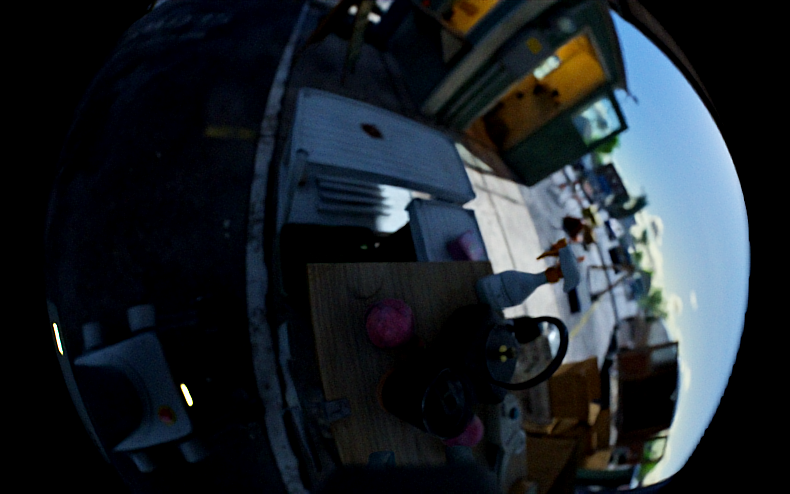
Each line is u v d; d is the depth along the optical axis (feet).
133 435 0.554
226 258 2.749
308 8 6.860
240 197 3.114
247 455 1.944
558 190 16.942
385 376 0.988
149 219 2.148
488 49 4.698
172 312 2.089
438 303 1.368
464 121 7.786
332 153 2.198
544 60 4.821
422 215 2.924
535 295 7.230
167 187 2.411
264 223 3.231
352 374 0.951
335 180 3.765
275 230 3.298
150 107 2.276
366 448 0.840
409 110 6.878
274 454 2.146
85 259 1.255
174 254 2.304
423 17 6.245
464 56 5.202
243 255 2.906
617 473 1.717
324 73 5.306
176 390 1.002
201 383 2.020
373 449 0.853
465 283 1.567
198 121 2.928
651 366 6.642
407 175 2.713
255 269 2.951
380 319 0.916
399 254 3.548
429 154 3.184
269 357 2.661
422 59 6.855
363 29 4.522
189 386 1.234
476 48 4.754
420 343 1.040
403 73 7.992
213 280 2.557
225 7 4.022
